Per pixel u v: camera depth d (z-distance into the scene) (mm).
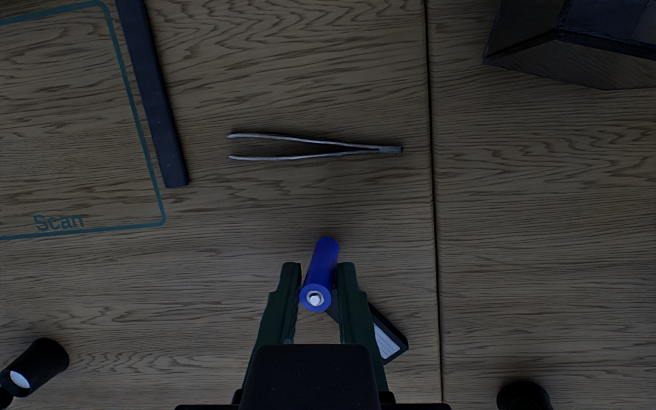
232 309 260
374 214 224
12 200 256
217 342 271
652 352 228
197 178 232
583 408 247
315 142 206
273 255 242
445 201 215
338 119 208
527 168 203
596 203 204
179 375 287
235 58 205
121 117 225
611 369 235
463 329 241
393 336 238
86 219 252
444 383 257
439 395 261
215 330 268
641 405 241
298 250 238
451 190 213
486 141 202
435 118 202
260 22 198
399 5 186
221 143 222
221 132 220
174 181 227
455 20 185
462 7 183
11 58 223
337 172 218
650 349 228
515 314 232
